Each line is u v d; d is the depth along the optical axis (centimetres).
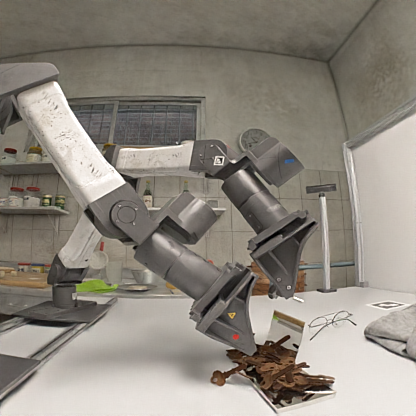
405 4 130.6
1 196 188.3
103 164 30.4
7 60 211.2
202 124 224.8
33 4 152.3
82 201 29.7
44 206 181.6
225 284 33.6
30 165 173.8
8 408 17.9
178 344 45.5
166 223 35.3
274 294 35.5
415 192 75.7
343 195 227.2
